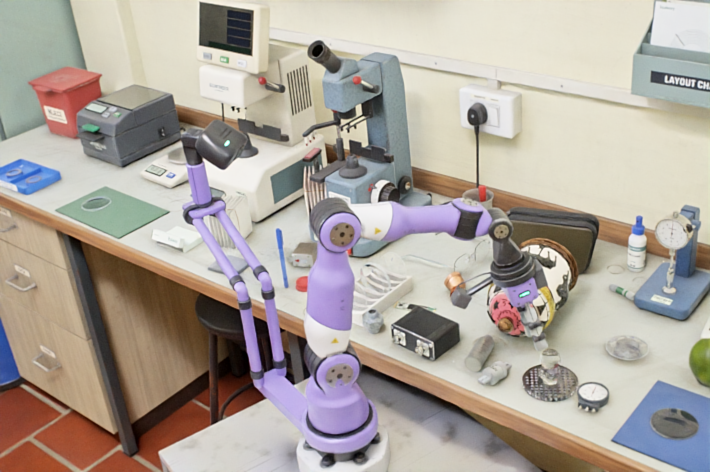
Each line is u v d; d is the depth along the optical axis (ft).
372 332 5.521
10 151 8.527
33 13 8.740
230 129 5.174
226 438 5.221
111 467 8.583
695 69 5.066
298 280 6.044
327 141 7.628
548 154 6.251
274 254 6.454
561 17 5.736
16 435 9.104
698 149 5.530
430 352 5.225
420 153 7.010
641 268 5.841
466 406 5.017
